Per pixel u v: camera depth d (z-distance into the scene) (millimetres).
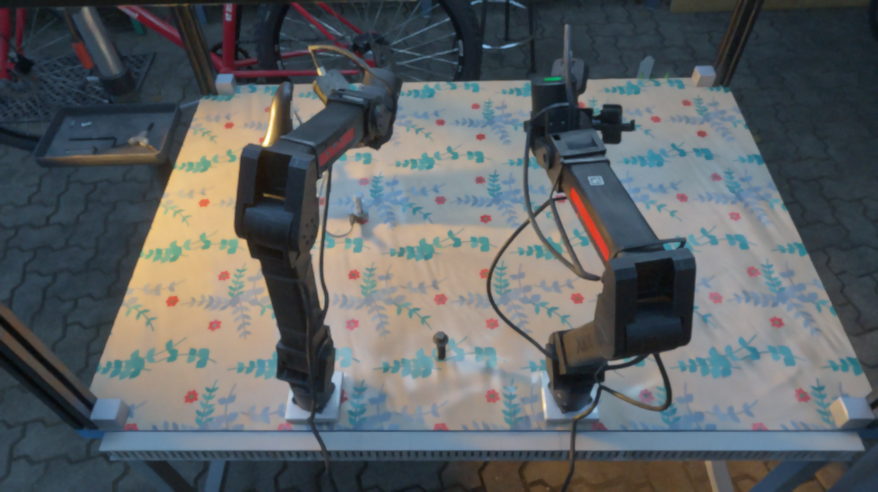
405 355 1061
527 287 1143
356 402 1010
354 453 985
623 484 1691
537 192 1293
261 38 1762
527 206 811
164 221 1271
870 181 2374
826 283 2085
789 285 1129
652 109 1450
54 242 2296
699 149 1360
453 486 1707
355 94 883
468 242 1214
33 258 2256
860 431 962
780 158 2474
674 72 2834
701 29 3045
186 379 1044
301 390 946
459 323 1098
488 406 999
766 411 980
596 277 684
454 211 1266
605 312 652
